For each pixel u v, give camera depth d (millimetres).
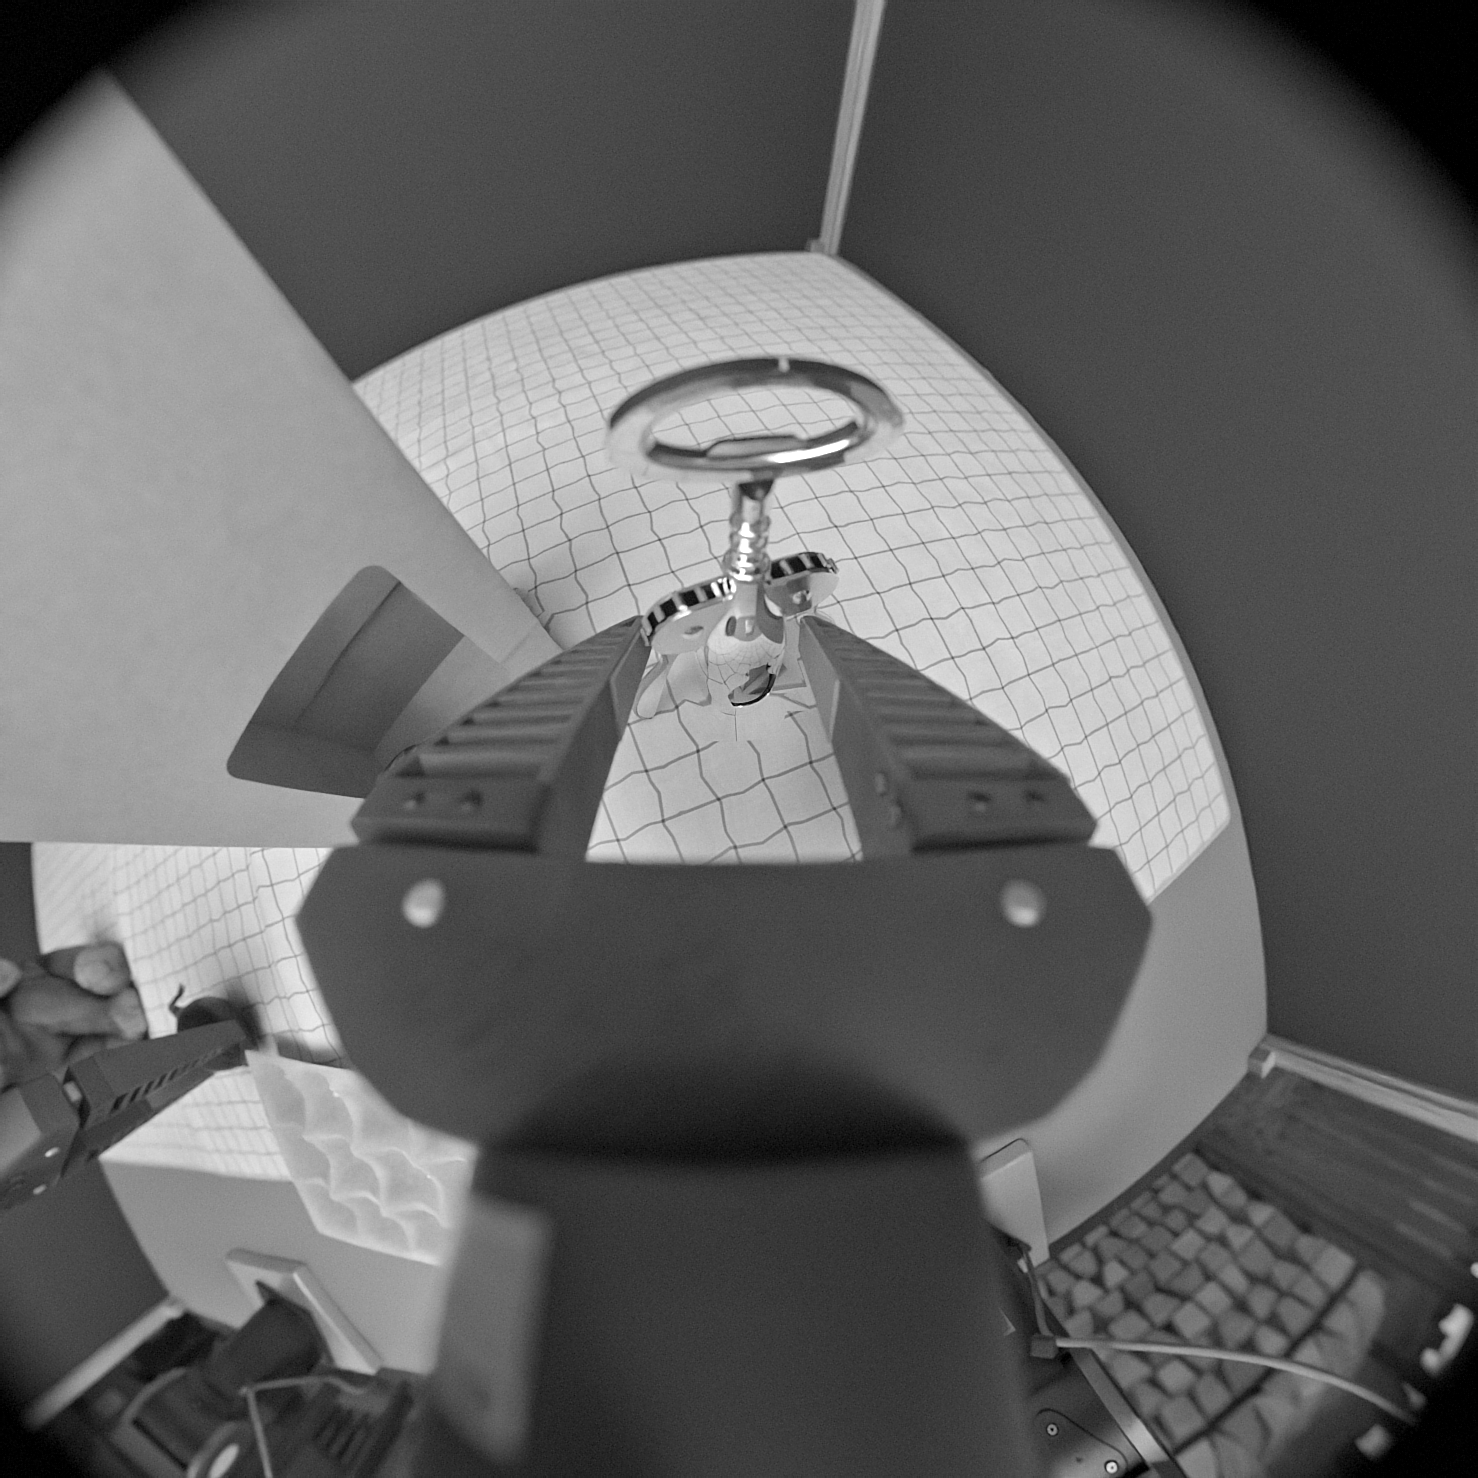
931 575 233
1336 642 112
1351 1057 107
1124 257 104
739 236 280
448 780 72
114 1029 146
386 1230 152
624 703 123
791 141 171
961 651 226
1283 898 179
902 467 245
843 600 229
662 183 201
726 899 50
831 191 226
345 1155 163
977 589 232
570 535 235
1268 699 171
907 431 252
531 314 282
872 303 286
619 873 53
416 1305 155
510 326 279
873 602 229
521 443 249
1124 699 225
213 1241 143
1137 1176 174
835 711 115
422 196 140
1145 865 210
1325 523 94
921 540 236
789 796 215
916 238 218
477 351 273
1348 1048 111
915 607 230
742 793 215
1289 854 172
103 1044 135
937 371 267
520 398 257
